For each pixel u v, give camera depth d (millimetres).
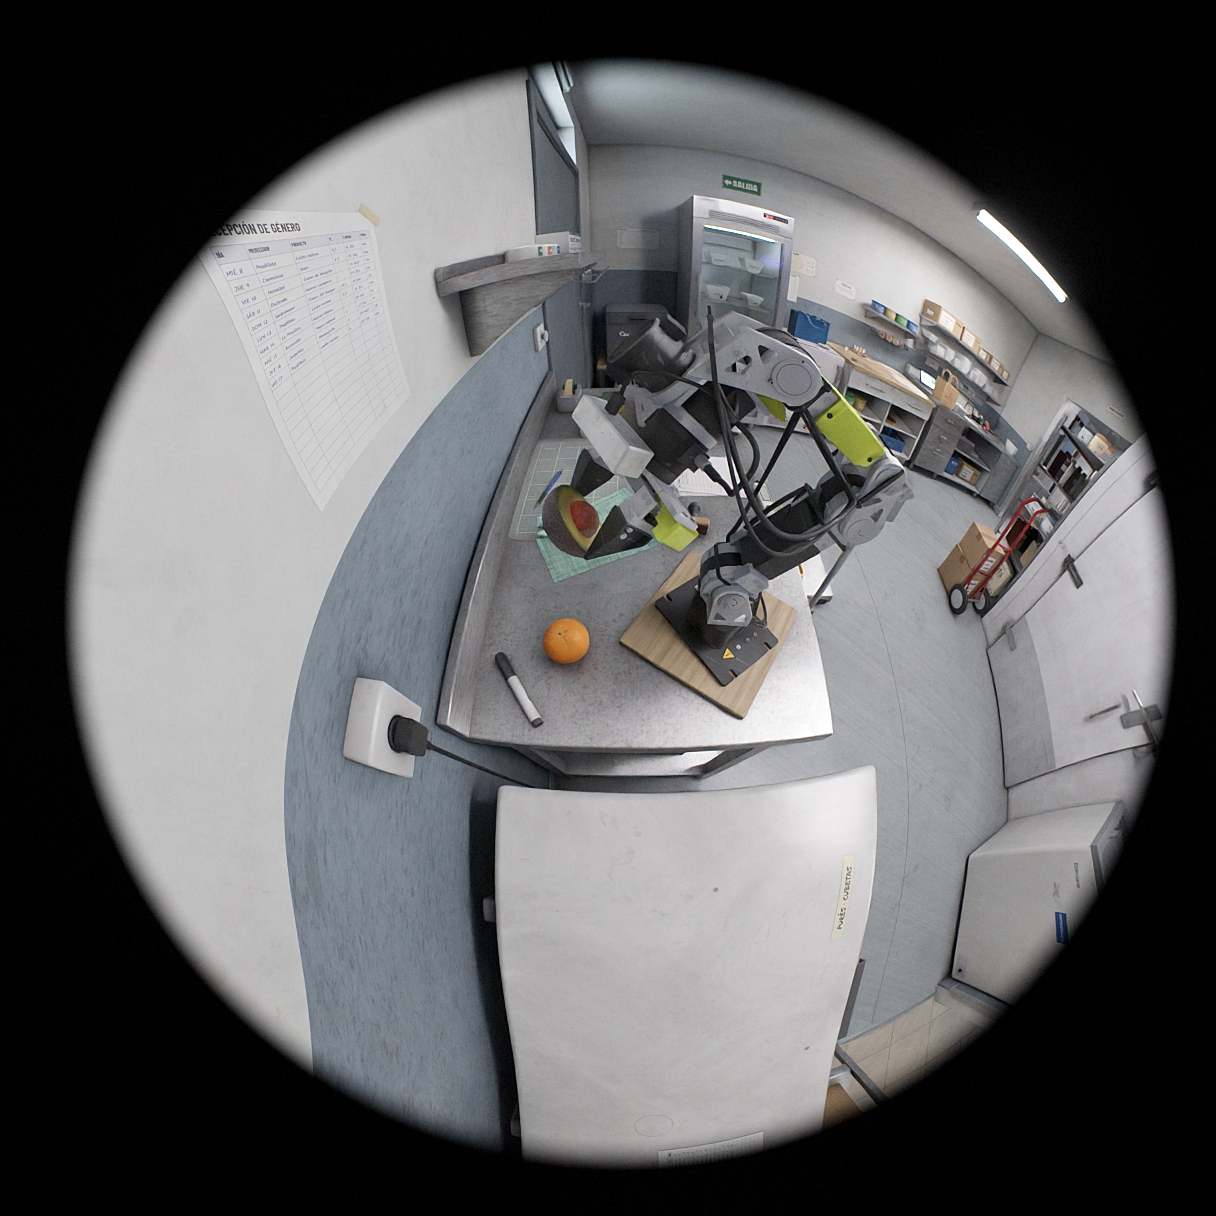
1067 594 601
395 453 335
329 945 105
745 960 315
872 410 2189
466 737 512
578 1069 161
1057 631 693
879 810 1119
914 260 780
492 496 682
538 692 557
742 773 1281
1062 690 598
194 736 69
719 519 739
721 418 225
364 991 99
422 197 116
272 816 127
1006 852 496
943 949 477
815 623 1609
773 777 1263
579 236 494
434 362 364
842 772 477
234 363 61
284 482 170
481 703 546
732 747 520
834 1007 193
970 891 596
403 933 229
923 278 890
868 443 241
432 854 376
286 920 78
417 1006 149
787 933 333
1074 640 538
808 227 990
